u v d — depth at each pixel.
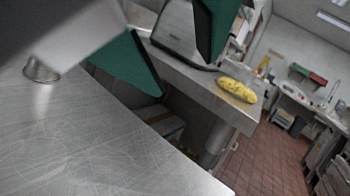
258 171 2.218
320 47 4.716
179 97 1.508
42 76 0.200
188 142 1.502
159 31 0.685
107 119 0.208
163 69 0.519
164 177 0.171
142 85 0.068
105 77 0.951
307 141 5.036
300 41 4.948
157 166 0.180
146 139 0.211
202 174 0.200
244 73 0.895
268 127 4.357
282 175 2.403
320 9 3.278
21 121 0.140
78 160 0.139
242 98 0.583
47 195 0.103
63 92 0.208
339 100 4.558
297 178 2.533
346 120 4.264
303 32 4.888
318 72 4.793
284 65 5.208
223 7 0.053
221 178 1.777
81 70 0.282
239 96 0.554
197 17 0.068
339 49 4.495
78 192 0.116
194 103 1.455
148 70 0.061
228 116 0.449
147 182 0.156
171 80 0.510
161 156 0.197
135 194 0.139
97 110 0.213
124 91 1.150
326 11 3.203
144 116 1.171
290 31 5.048
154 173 0.169
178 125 1.278
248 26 3.299
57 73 0.218
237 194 1.655
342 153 2.055
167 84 1.443
